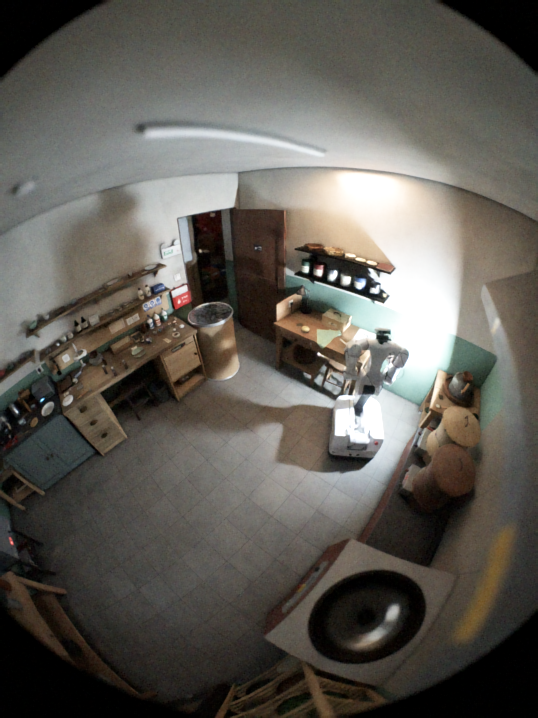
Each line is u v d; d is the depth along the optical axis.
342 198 2.130
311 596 0.763
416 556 0.992
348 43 0.129
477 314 1.708
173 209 2.345
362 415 2.269
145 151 0.783
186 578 1.194
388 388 2.900
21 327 1.377
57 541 1.054
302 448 2.330
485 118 0.179
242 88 0.337
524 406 0.338
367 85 0.269
